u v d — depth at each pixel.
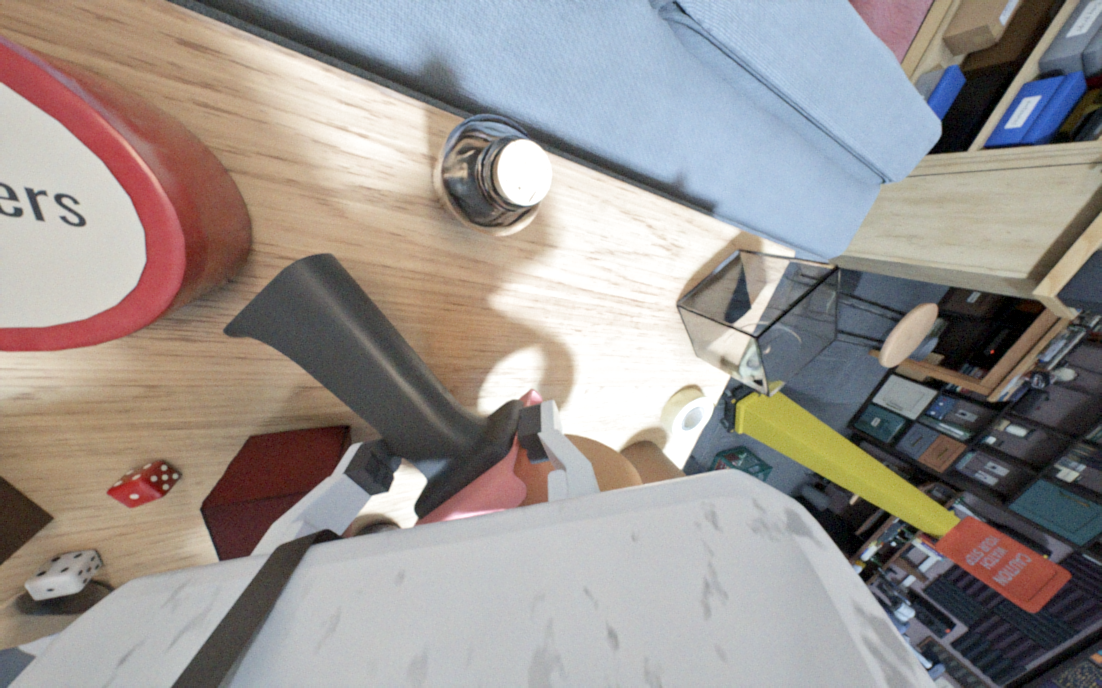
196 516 0.182
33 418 0.135
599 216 0.198
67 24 0.098
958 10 1.170
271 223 0.138
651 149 0.314
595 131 0.285
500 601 0.060
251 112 0.121
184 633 0.072
